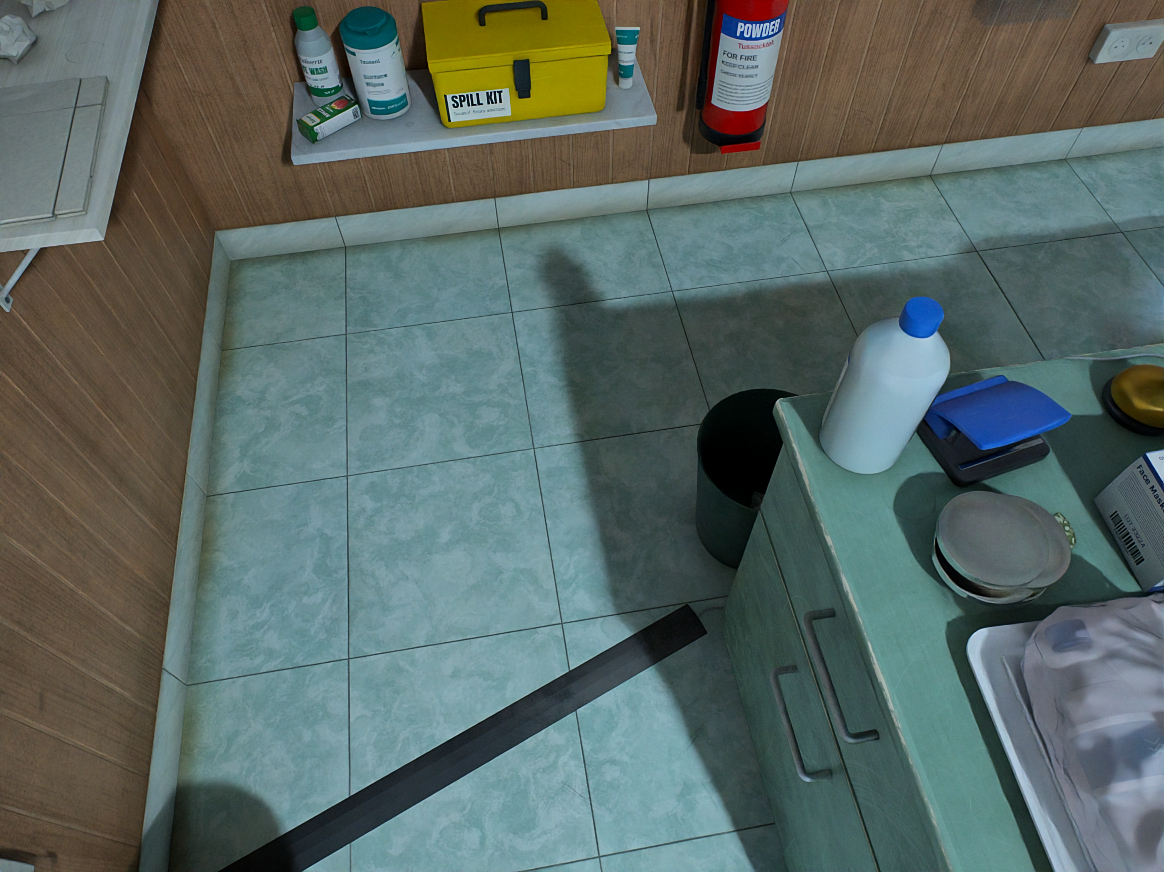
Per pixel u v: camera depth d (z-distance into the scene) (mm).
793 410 913
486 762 1398
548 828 1340
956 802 686
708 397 1827
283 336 1938
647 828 1339
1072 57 2000
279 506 1681
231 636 1527
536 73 1547
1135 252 2071
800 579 978
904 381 735
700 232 2125
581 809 1356
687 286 2018
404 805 1359
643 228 2135
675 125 1969
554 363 1886
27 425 1105
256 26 1612
